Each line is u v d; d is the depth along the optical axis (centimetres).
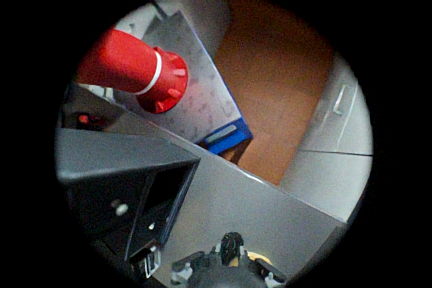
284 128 104.1
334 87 66.5
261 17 107.9
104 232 14.8
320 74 94.7
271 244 24.0
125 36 24.5
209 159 28.0
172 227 30.4
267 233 24.3
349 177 29.5
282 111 104.5
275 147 106.3
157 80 34.8
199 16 83.1
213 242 27.7
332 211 29.9
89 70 18.9
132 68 27.2
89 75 20.0
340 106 51.1
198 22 85.4
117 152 14.7
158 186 29.6
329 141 49.7
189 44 40.6
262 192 24.7
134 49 26.4
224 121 37.0
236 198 26.2
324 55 92.7
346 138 38.2
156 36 45.1
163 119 43.5
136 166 13.6
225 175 26.9
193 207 29.2
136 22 53.4
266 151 108.4
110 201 14.4
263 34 108.0
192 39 40.3
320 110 77.5
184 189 28.1
